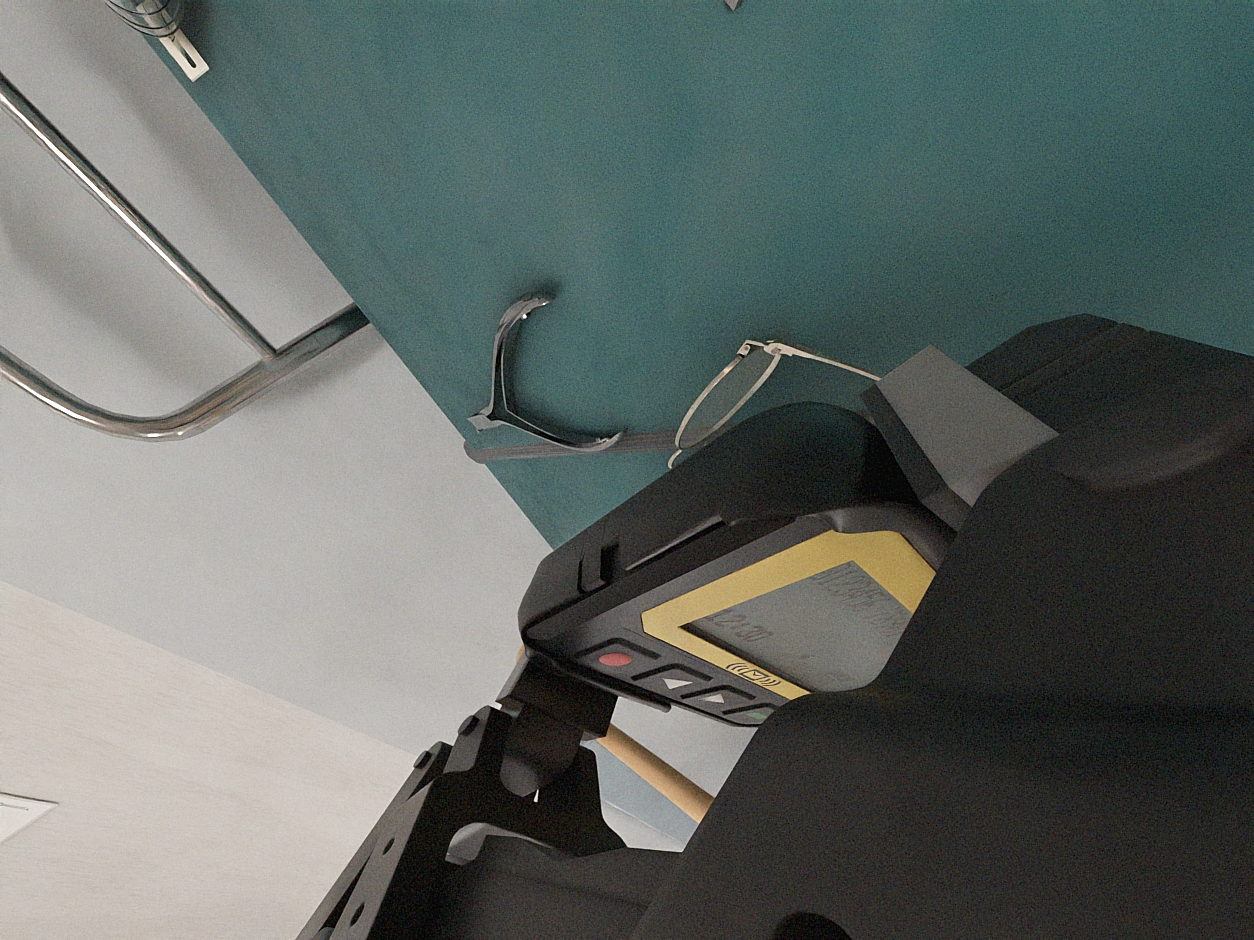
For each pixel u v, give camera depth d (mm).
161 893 741
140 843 671
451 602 686
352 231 258
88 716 541
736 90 106
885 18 85
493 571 690
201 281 326
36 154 320
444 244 217
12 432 388
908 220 106
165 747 606
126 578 482
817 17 90
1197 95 72
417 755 837
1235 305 86
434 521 603
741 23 97
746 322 152
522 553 696
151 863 700
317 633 615
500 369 263
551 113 137
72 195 336
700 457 54
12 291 348
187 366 414
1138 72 74
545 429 285
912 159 97
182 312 394
